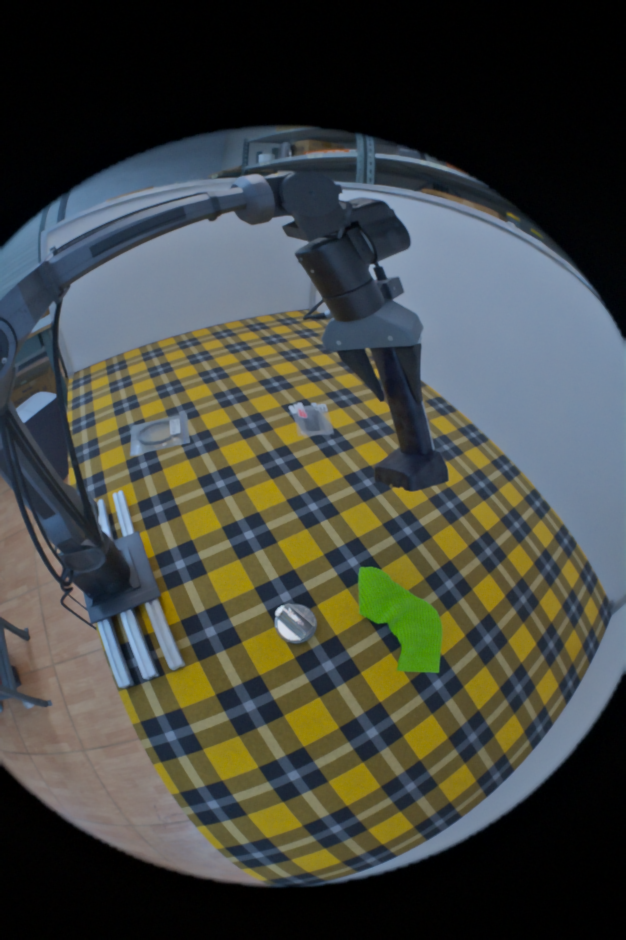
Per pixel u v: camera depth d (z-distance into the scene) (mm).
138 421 741
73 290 693
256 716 392
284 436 712
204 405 775
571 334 383
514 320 517
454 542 565
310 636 454
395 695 408
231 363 898
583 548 544
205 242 798
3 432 184
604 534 467
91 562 371
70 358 869
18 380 1623
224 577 518
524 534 576
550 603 478
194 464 658
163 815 705
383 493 628
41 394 1367
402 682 419
